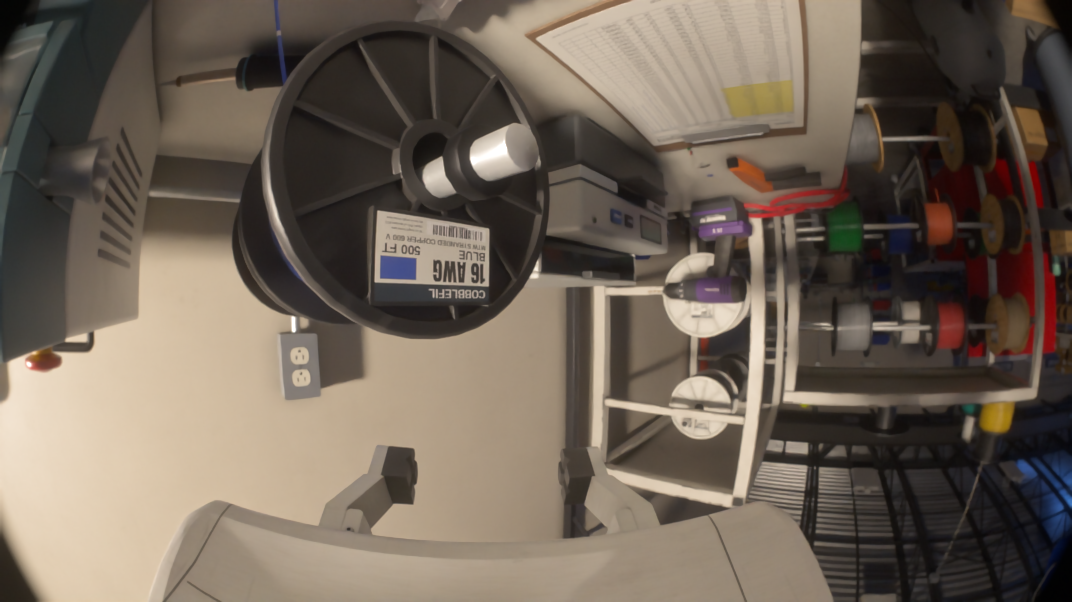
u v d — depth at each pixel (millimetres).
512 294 199
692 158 530
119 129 125
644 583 73
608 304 1214
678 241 2023
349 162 133
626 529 98
